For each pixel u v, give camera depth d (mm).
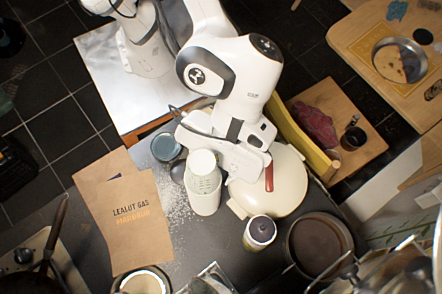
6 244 926
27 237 932
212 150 742
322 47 2228
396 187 1552
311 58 2200
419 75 1284
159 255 910
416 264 384
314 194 976
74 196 970
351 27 1368
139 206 959
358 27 1368
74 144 1996
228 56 590
